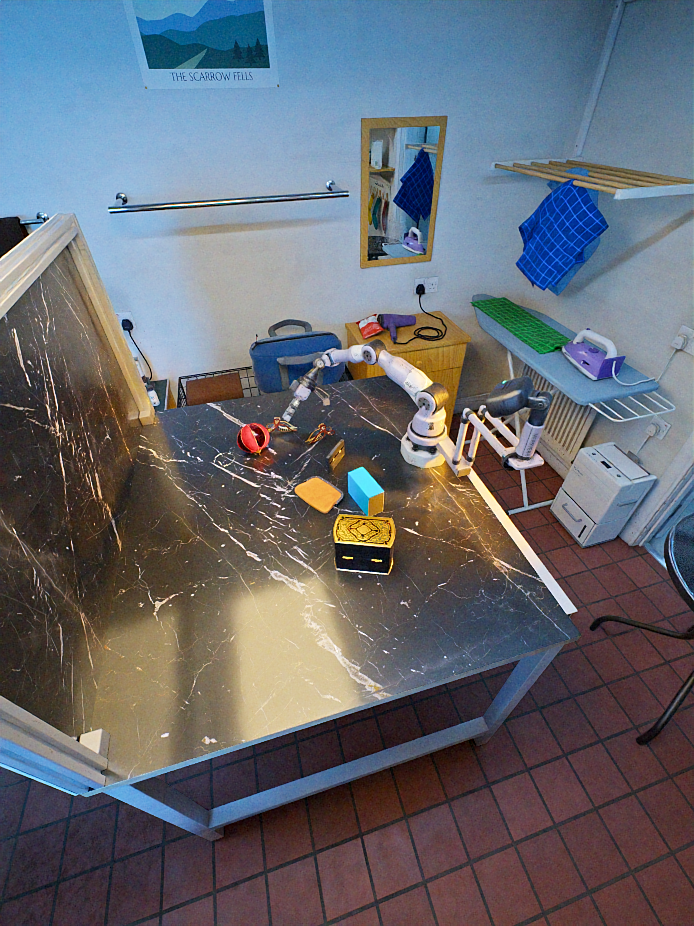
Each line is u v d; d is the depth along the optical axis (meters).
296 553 1.027
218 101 1.568
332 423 1.433
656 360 1.775
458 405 2.933
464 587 0.949
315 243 1.990
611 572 1.977
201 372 2.255
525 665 1.010
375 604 0.920
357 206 1.936
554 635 0.862
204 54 1.476
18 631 0.608
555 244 1.594
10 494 0.651
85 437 0.966
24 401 0.742
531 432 0.746
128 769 0.700
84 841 1.286
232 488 1.201
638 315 1.814
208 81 1.524
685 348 1.641
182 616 0.906
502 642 0.852
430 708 1.551
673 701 1.380
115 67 1.438
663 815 1.312
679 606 1.842
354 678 0.804
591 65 1.799
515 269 2.379
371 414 1.470
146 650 0.851
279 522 1.102
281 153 1.725
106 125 1.526
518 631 0.869
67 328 0.985
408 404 1.514
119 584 0.968
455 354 2.175
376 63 1.623
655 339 1.761
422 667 0.818
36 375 0.801
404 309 2.348
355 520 0.955
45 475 0.763
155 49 1.436
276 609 0.915
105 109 1.498
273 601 0.930
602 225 1.488
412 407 1.499
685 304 1.616
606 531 2.012
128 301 1.928
